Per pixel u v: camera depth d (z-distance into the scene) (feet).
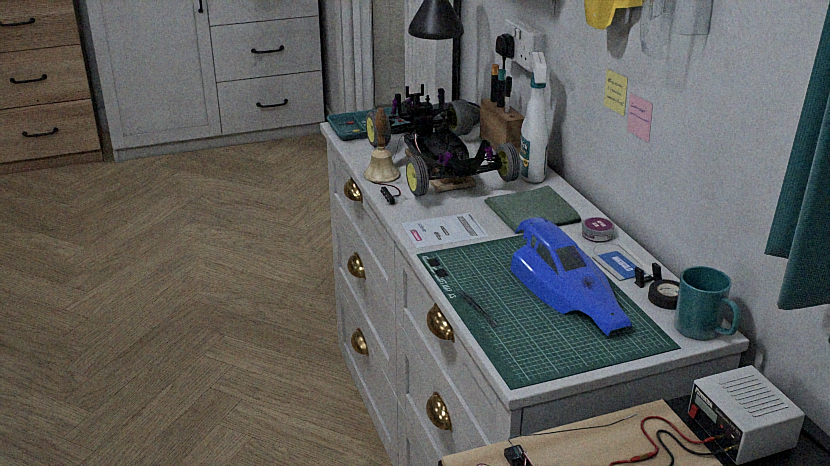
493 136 6.673
